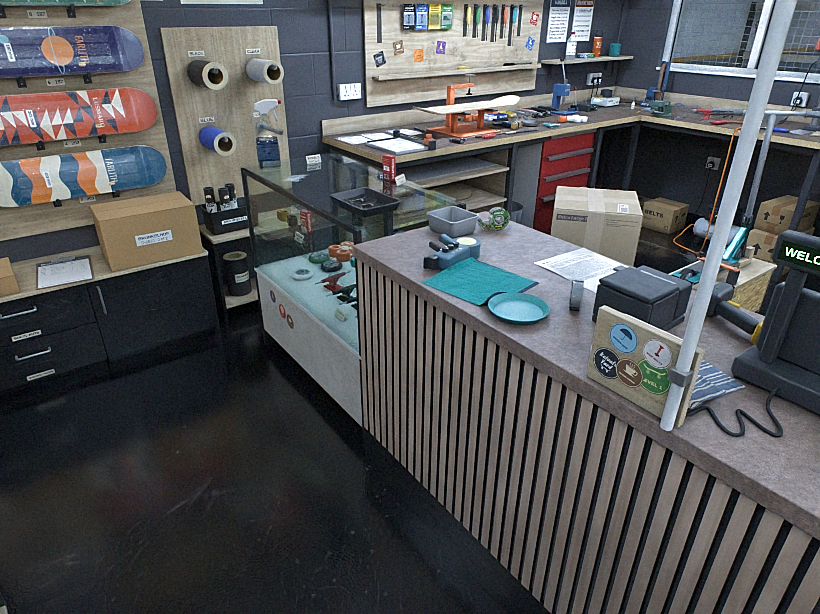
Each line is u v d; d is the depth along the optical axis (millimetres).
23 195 2534
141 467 2172
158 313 2795
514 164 3514
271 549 1844
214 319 2991
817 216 3901
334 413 2464
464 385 1487
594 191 3668
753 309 3231
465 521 1681
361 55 3344
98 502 2018
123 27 2572
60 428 2373
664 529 1074
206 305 2933
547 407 1265
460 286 1501
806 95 3734
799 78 3782
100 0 2429
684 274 2808
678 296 1262
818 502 849
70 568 1780
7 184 2495
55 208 2686
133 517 1959
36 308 2437
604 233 3348
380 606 1669
